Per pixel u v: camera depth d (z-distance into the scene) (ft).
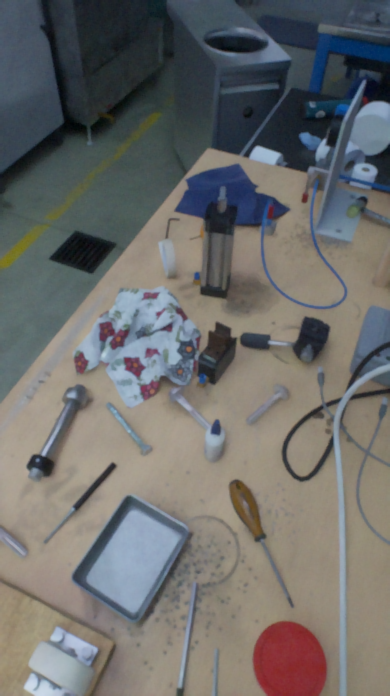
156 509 2.318
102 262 7.761
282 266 3.546
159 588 2.195
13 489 2.461
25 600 2.086
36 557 2.263
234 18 7.320
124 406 2.780
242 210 3.866
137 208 8.659
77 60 8.575
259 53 6.542
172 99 11.249
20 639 1.997
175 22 7.507
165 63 12.453
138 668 2.006
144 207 8.682
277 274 3.492
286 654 1.860
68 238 8.103
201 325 3.174
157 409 2.773
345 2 6.919
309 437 2.687
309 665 1.840
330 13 6.628
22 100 8.307
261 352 3.048
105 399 2.805
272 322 3.201
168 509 2.419
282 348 3.072
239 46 7.222
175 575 2.231
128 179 9.208
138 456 2.591
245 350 3.054
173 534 2.334
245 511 2.315
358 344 2.918
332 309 3.293
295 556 2.296
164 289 3.283
